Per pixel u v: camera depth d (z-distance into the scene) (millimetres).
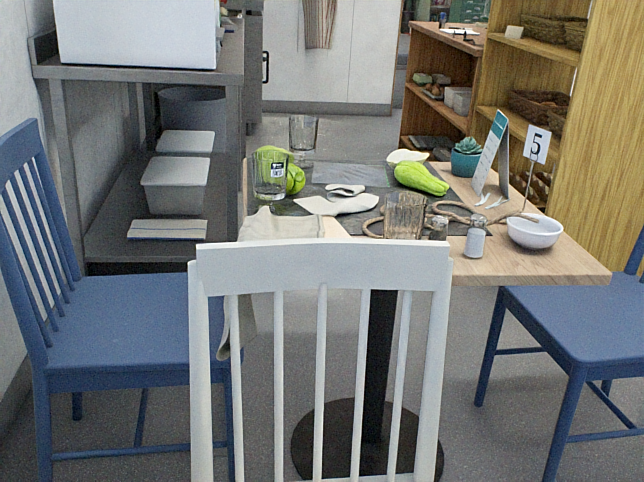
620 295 1716
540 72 3013
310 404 1919
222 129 3616
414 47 4244
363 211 1396
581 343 1482
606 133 2217
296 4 5103
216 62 2110
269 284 913
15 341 1803
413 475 1063
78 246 2211
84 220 2563
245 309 1206
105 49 1956
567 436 1519
